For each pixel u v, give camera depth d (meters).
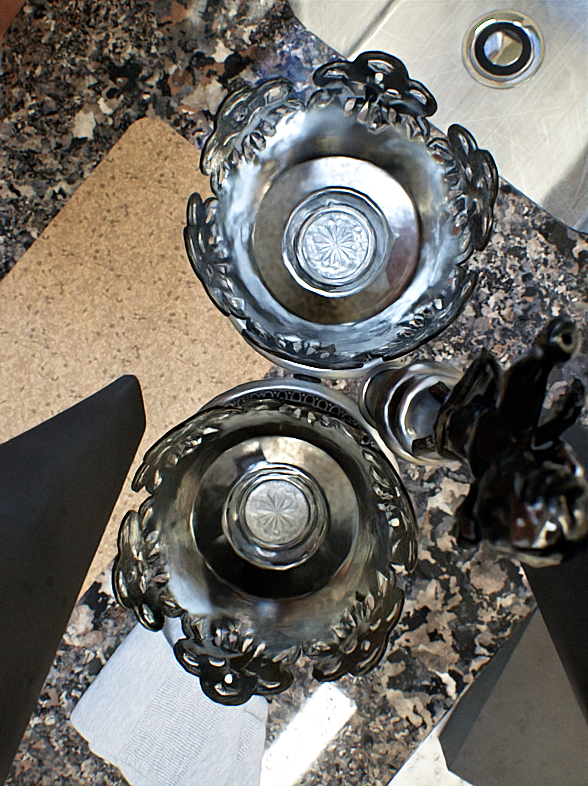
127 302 0.427
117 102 0.439
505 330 0.411
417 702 0.402
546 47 0.622
